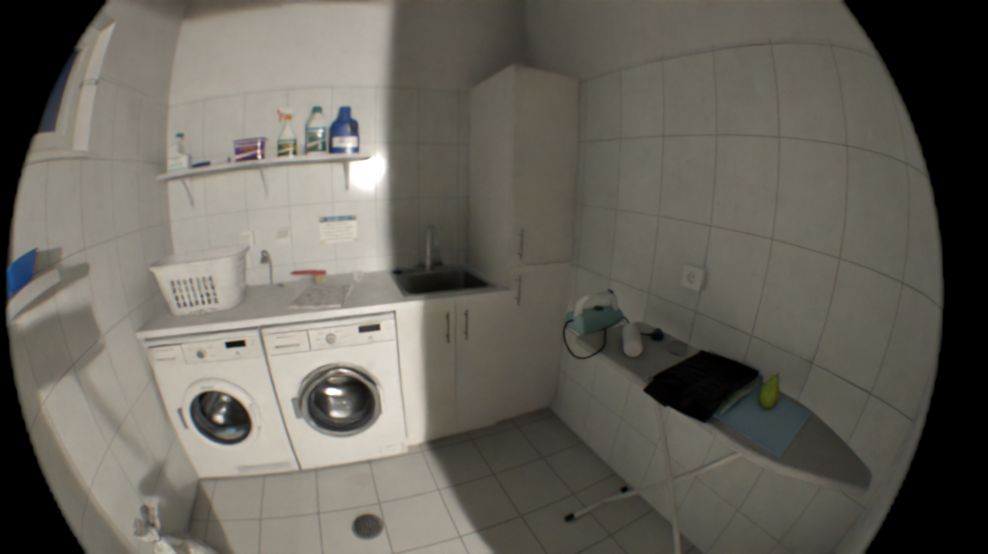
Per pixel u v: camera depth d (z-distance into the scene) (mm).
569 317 1303
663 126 1147
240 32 1262
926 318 267
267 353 1309
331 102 1616
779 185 761
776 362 826
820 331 675
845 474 385
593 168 1577
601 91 1418
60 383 446
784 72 620
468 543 1223
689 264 1127
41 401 307
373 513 1346
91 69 456
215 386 1204
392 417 1647
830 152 563
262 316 1266
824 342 661
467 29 1755
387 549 1165
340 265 1908
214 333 1200
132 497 669
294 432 1459
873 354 486
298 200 1709
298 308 1363
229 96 1370
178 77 1189
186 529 965
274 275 1767
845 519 429
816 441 529
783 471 499
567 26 1521
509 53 1901
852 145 480
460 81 1853
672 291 1239
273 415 1395
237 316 1252
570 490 1502
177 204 1416
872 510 283
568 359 1954
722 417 705
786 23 525
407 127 1823
